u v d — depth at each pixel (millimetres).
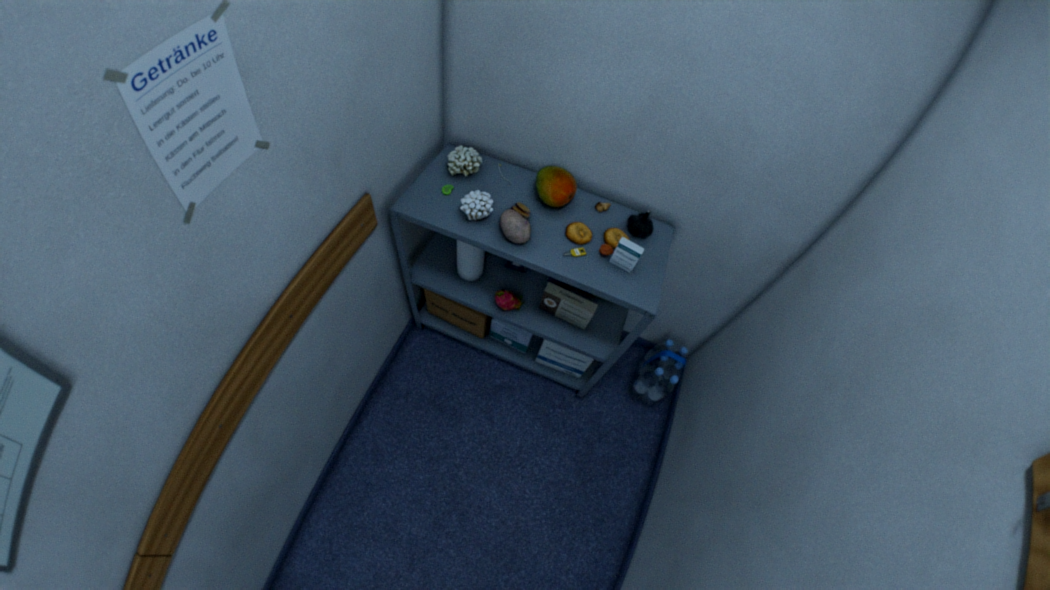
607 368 1485
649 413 1834
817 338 912
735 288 1424
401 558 1372
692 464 1360
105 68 247
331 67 695
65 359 320
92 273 352
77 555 299
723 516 984
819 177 903
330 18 608
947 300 458
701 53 803
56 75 175
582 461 1684
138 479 504
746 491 941
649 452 1731
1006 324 289
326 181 876
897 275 638
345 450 1579
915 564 303
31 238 225
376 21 738
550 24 900
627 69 931
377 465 1567
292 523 1302
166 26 305
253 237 709
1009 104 252
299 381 1095
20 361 224
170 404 587
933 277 512
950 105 455
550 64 1007
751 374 1225
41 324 266
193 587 690
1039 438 158
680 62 850
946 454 353
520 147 1312
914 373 507
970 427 319
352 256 1149
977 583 156
